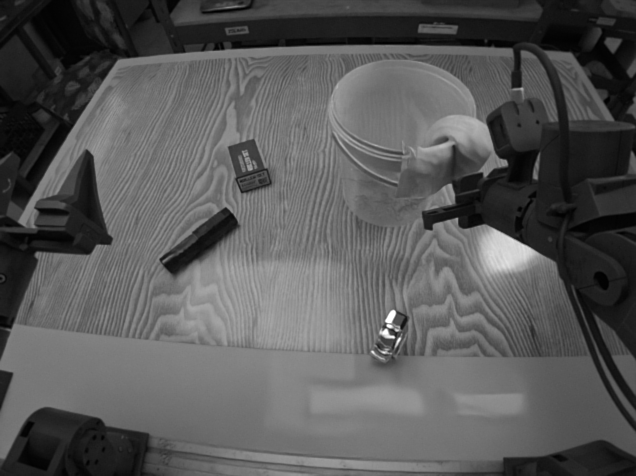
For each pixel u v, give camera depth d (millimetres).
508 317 473
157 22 2887
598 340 206
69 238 228
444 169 404
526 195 282
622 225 214
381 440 406
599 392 409
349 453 401
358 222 573
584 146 207
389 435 408
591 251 196
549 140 228
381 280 516
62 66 2083
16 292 228
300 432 417
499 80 750
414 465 364
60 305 527
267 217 590
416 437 405
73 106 1490
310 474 367
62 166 699
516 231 291
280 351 472
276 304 508
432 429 408
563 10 1049
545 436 390
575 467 239
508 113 276
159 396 448
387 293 505
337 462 372
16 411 441
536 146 276
